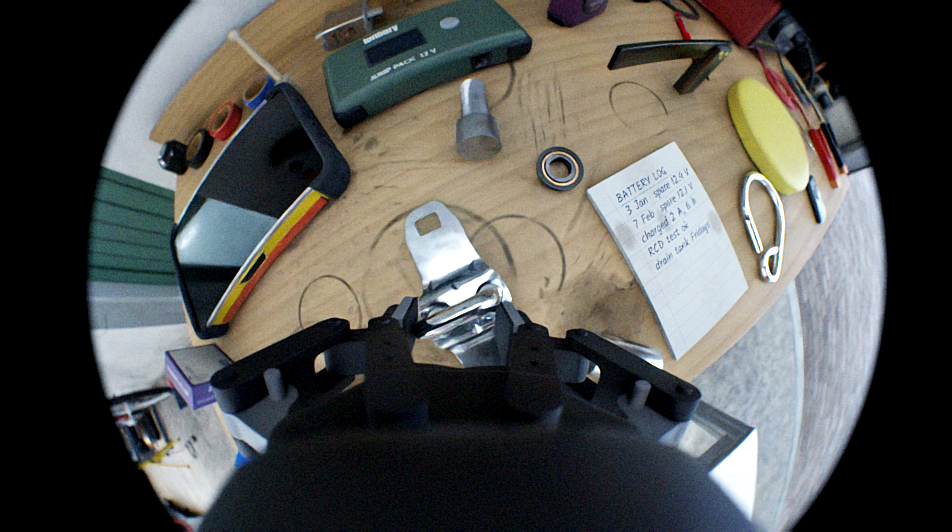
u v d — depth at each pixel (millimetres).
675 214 180
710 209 179
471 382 68
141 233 375
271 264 187
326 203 187
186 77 143
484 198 191
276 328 190
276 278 192
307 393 70
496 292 127
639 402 65
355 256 191
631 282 184
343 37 195
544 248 187
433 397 60
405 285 189
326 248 192
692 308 175
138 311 470
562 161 189
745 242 182
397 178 193
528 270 187
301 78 205
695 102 191
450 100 196
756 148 170
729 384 923
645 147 190
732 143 188
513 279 187
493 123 167
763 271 172
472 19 166
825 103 190
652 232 180
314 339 77
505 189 191
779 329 923
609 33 198
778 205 174
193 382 125
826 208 178
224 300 160
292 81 186
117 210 237
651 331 181
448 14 167
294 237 194
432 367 76
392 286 189
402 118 197
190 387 118
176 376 119
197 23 91
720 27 199
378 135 196
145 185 294
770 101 162
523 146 192
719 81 193
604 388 82
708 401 924
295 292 191
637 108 192
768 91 163
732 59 195
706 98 191
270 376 53
